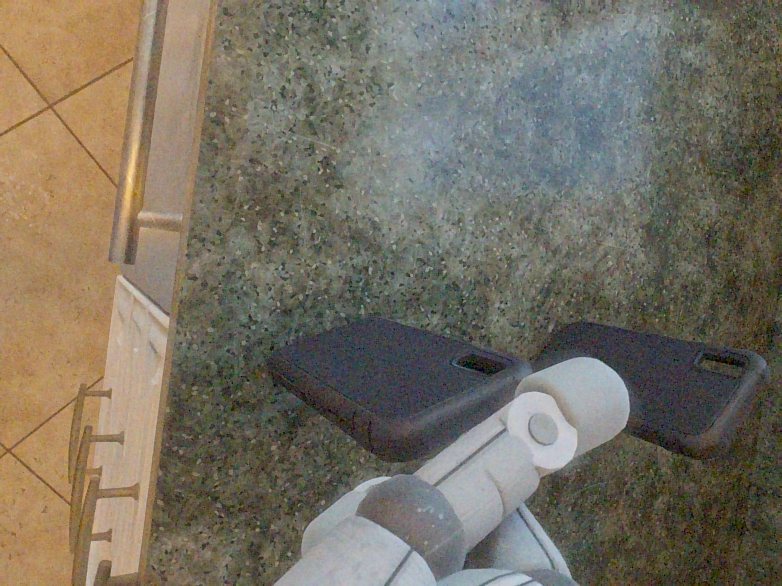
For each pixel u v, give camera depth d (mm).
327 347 326
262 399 347
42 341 1070
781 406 625
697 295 563
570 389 126
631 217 503
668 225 531
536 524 120
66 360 1092
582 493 502
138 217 468
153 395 568
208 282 330
